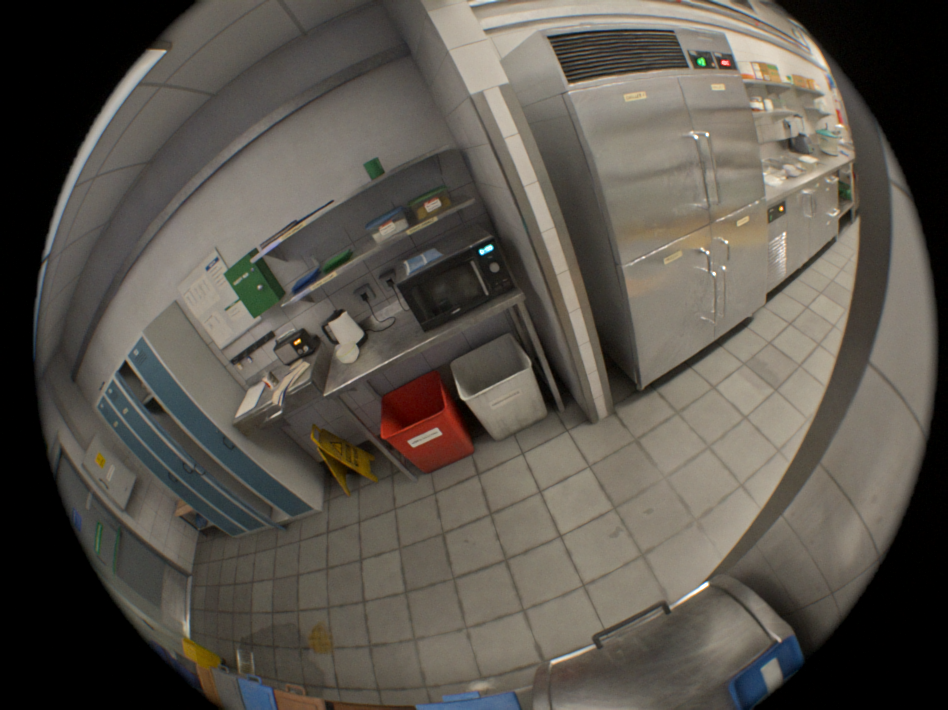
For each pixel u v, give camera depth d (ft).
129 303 4.539
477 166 4.816
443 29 2.594
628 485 5.070
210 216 4.597
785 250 5.683
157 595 3.936
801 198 5.059
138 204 3.691
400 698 3.044
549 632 3.605
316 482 7.520
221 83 3.082
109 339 4.576
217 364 5.873
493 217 5.798
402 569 5.282
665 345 5.570
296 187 4.948
